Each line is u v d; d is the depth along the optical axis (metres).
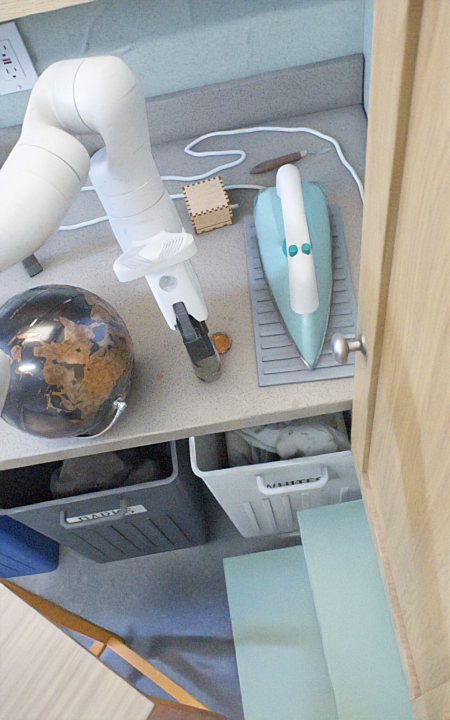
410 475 0.593
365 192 0.522
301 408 0.913
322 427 1.388
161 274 0.762
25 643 0.961
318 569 1.202
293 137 1.156
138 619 1.691
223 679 1.596
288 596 1.426
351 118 1.157
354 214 1.056
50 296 0.828
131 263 0.718
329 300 0.969
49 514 1.337
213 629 1.653
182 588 1.711
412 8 0.332
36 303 0.819
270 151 1.148
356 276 1.000
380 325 0.586
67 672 0.934
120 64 0.635
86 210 1.147
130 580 1.741
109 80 0.625
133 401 0.955
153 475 1.424
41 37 1.016
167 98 1.118
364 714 1.084
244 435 1.465
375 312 0.573
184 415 0.932
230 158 1.155
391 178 0.433
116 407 0.877
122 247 0.766
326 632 1.150
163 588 1.718
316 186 0.994
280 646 1.381
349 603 1.167
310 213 0.963
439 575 0.545
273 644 1.385
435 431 0.468
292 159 1.118
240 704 1.565
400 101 0.380
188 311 0.796
